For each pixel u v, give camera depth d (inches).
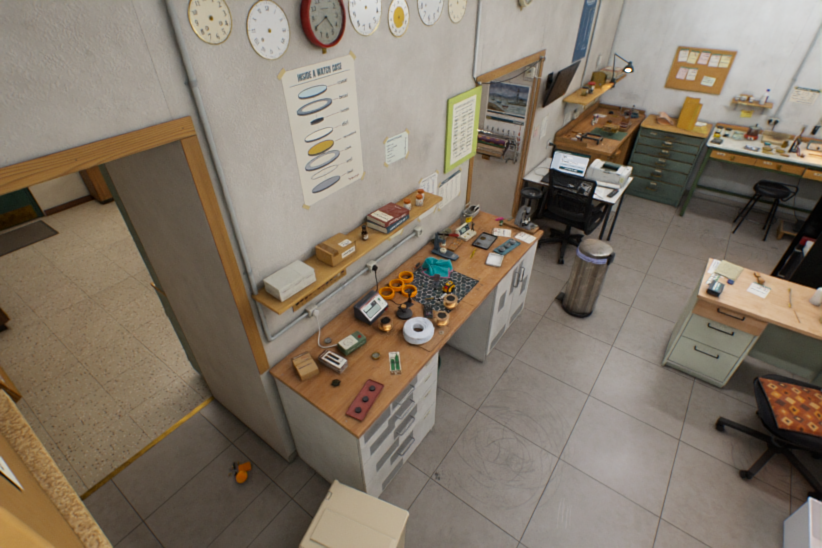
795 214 195.86
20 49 40.79
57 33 42.52
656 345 136.42
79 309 152.69
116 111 49.02
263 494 100.09
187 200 63.89
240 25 56.99
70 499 17.58
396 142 94.15
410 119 95.38
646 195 214.72
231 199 65.47
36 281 165.96
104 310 152.16
